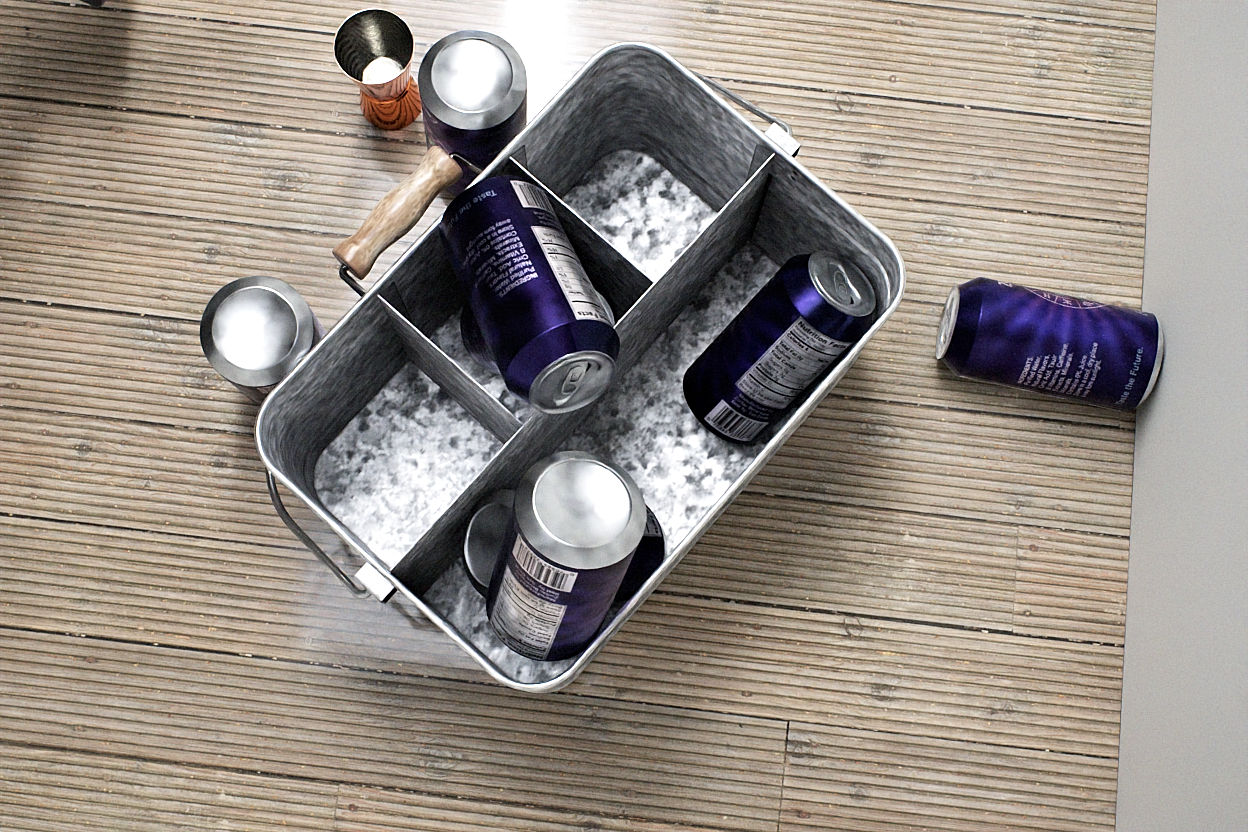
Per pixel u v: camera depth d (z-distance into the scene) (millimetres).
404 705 889
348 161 953
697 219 947
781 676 894
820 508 913
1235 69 828
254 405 922
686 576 905
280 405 789
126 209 946
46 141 954
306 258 940
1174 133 915
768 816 879
